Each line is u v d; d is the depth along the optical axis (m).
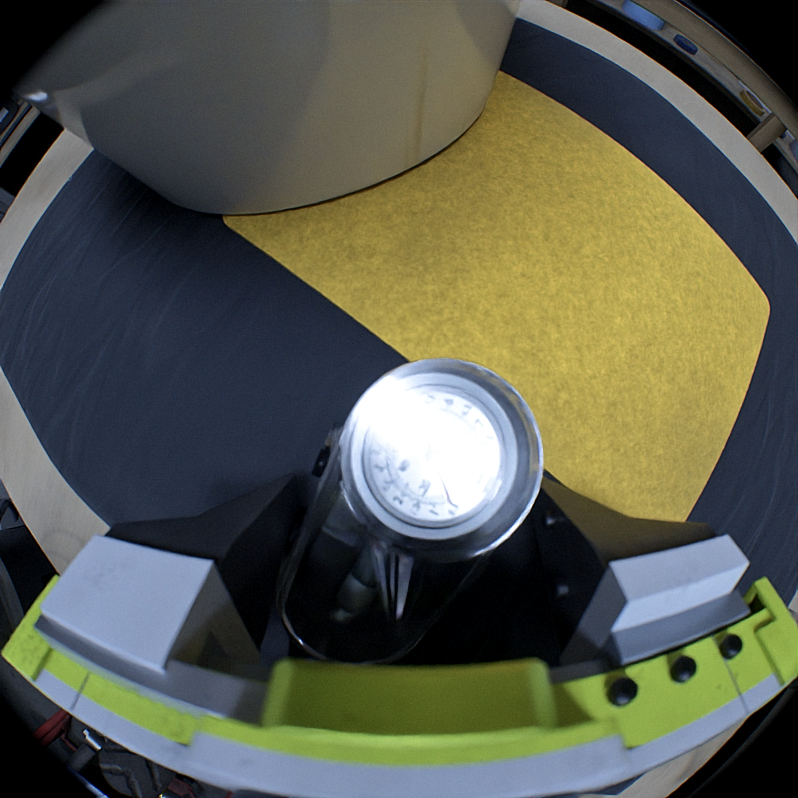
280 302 0.150
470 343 0.142
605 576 0.065
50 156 0.170
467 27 0.073
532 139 0.148
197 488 0.146
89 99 0.053
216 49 0.053
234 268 0.152
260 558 0.092
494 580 0.140
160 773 0.273
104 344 0.153
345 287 0.145
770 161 0.722
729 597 0.055
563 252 0.144
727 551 0.058
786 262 0.142
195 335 0.151
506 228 0.145
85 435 0.149
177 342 0.151
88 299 0.155
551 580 0.095
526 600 0.139
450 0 0.058
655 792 0.119
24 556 0.166
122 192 0.159
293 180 0.124
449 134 0.135
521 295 0.143
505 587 0.140
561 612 0.084
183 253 0.154
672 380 0.138
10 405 0.155
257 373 0.149
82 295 0.156
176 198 0.135
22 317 0.157
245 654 0.074
